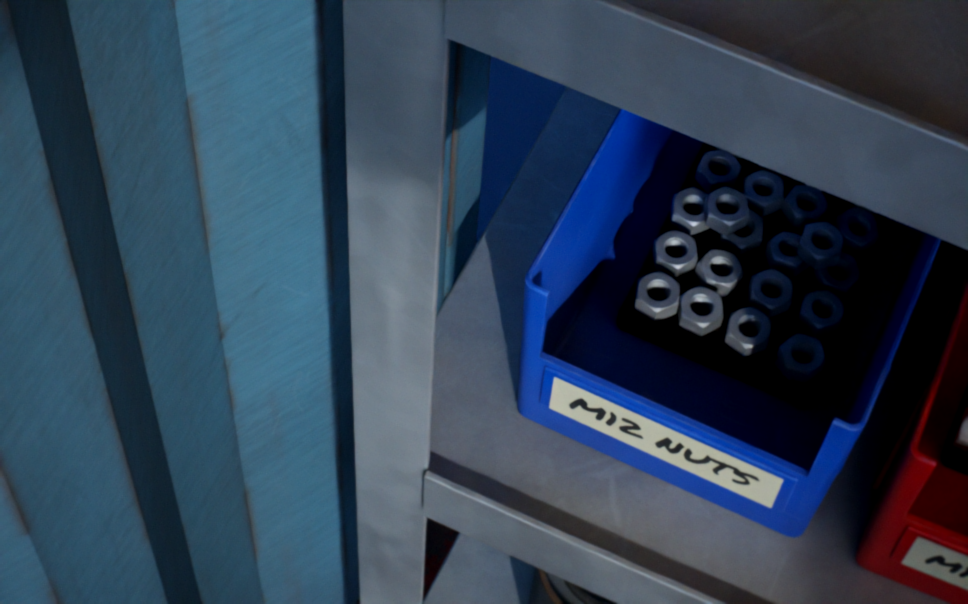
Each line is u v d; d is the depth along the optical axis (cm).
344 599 148.9
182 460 105.8
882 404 81.3
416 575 87.8
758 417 80.2
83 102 74.4
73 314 73.3
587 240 79.1
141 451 91.6
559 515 77.4
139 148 82.6
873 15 50.2
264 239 99.5
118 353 84.0
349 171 62.1
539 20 50.7
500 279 84.4
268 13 85.1
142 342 92.3
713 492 76.9
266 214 97.7
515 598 112.6
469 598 112.4
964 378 81.9
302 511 129.9
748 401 80.7
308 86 91.6
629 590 77.0
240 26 84.4
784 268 82.3
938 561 72.2
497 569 113.7
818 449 79.4
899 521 71.5
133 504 89.2
